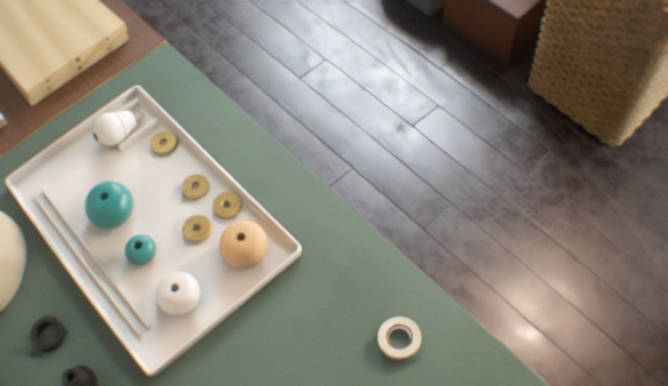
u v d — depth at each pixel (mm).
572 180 1726
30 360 754
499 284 1587
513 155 1775
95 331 770
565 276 1587
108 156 896
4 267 779
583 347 1492
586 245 1626
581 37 1598
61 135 925
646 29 1413
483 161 1770
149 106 937
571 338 1505
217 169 871
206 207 846
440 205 1708
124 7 1055
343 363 737
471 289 1585
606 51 1557
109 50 1000
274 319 769
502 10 1785
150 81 967
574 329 1516
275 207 845
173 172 876
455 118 1848
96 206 806
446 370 726
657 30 1391
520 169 1751
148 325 762
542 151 1777
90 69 988
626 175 1724
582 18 1551
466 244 1647
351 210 837
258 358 745
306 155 1808
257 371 737
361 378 727
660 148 1763
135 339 759
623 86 1588
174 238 825
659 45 1422
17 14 1021
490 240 1649
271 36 2045
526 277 1592
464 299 1573
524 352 1496
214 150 896
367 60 1973
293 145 1828
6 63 964
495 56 1944
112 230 836
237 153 891
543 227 1659
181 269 803
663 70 1552
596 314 1531
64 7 1020
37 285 805
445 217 1689
